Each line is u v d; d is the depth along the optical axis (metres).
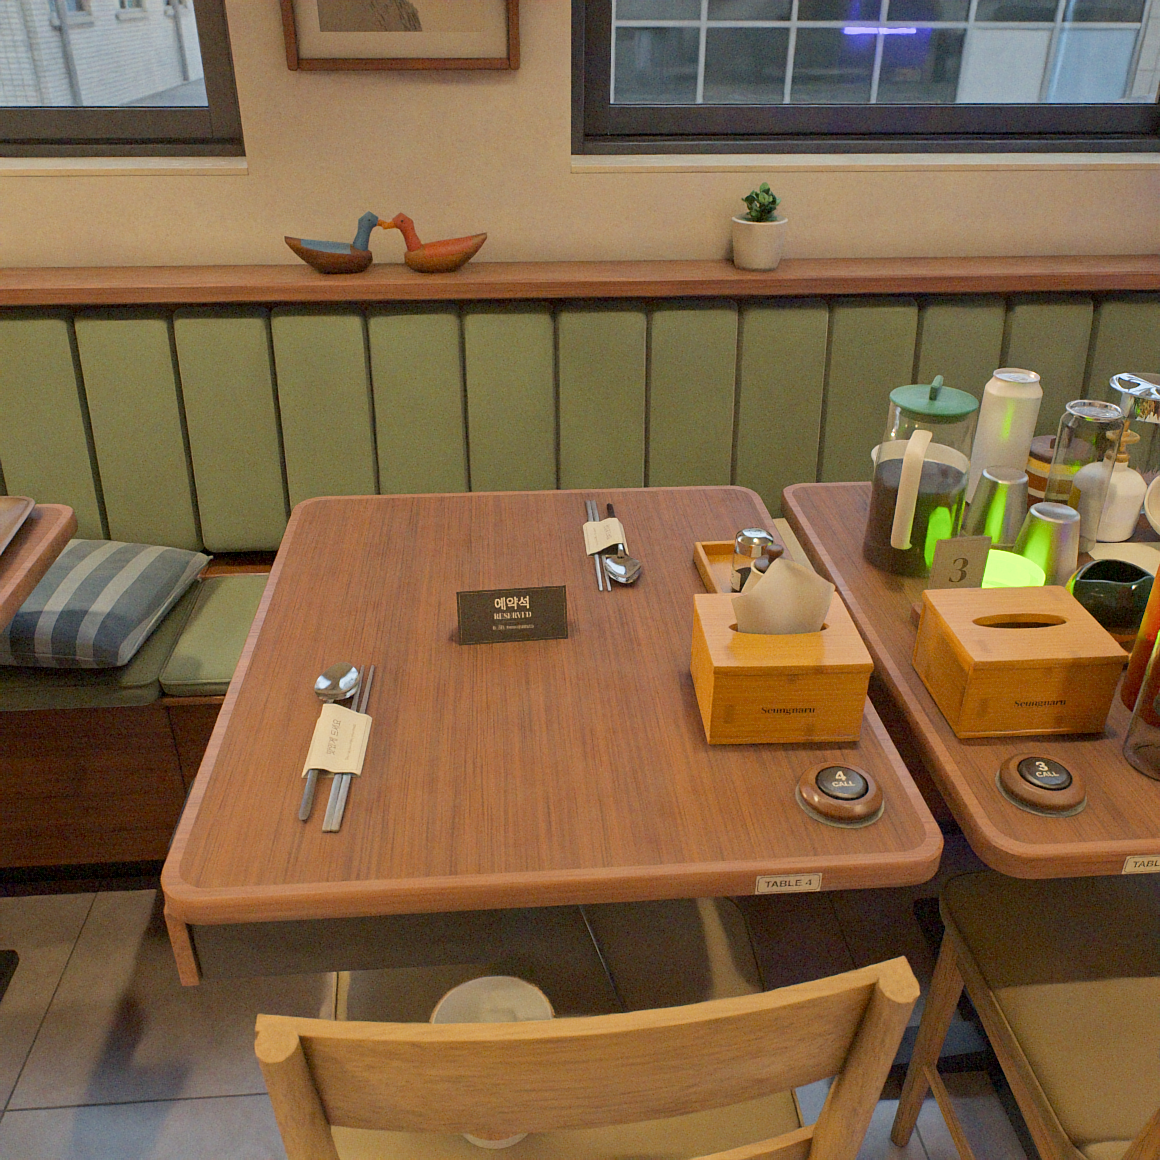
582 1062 0.614
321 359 1.676
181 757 1.614
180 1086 1.445
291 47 1.551
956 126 1.861
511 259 1.745
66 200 1.649
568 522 1.316
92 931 1.680
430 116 1.632
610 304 1.697
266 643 1.071
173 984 1.592
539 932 1.098
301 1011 1.552
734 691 0.905
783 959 1.640
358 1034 0.603
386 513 1.336
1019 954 1.077
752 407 1.759
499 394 1.716
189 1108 1.417
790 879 0.806
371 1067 0.615
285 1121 0.625
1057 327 1.753
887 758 0.917
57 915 1.709
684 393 1.740
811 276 1.672
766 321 1.713
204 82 1.713
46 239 1.674
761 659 0.901
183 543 1.771
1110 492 1.244
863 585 1.182
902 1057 1.445
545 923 1.109
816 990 0.631
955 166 1.730
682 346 1.713
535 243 1.736
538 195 1.700
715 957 1.072
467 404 1.733
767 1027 0.627
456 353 1.693
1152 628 0.939
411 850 0.816
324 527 1.300
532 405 1.728
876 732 0.949
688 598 1.155
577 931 1.099
